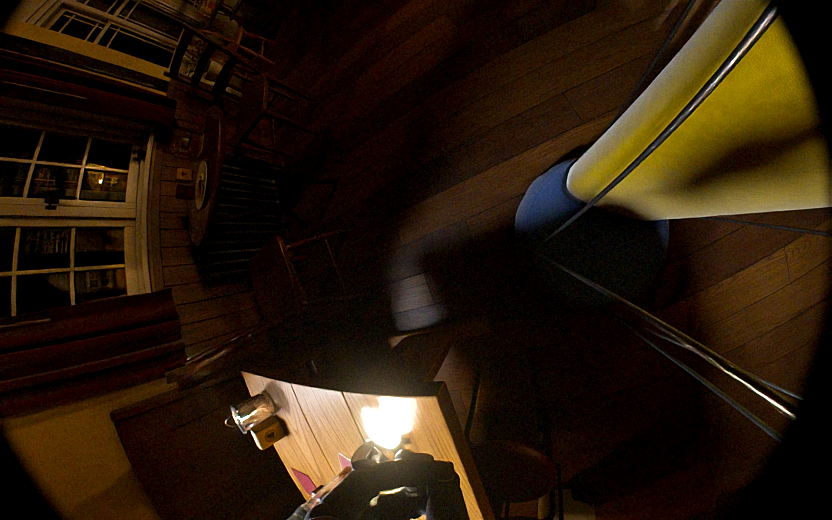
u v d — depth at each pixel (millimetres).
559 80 665
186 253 891
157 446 411
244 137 1112
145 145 840
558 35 634
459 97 894
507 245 817
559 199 574
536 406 514
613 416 538
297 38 1612
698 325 397
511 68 762
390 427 228
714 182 129
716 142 92
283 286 846
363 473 106
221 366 825
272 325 686
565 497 523
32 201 316
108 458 261
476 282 882
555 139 702
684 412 367
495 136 825
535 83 718
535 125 737
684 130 117
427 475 114
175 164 947
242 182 1220
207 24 1392
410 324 1046
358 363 1018
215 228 1036
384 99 1104
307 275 1450
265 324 666
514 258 803
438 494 94
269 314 929
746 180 88
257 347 1029
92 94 471
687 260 442
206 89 973
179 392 552
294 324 1296
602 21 520
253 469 642
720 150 93
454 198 927
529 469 359
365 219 1177
